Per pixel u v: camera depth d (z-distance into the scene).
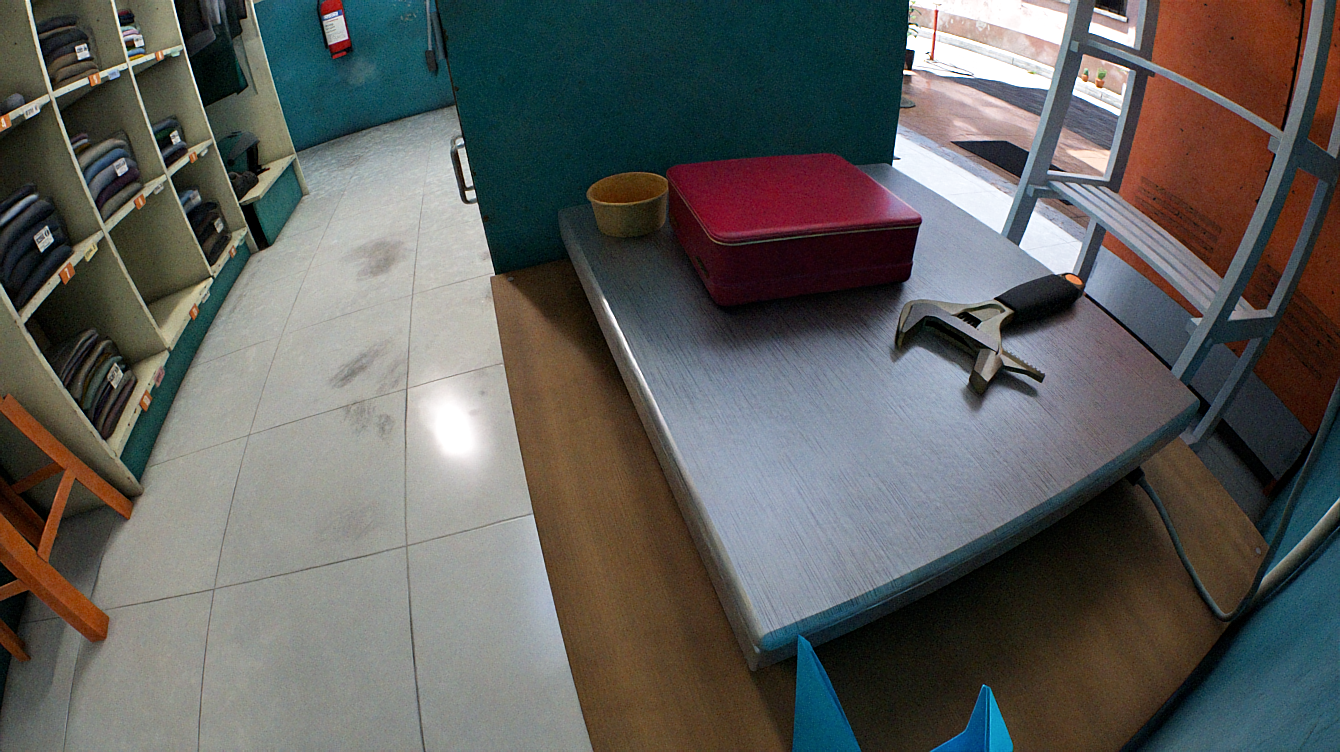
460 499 0.883
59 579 0.595
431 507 0.874
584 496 0.376
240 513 0.878
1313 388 0.509
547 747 0.591
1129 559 0.285
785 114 0.588
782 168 0.417
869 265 0.366
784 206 0.361
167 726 0.562
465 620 0.724
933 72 3.592
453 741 0.596
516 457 0.943
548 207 0.590
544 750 0.588
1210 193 0.669
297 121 2.889
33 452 0.734
